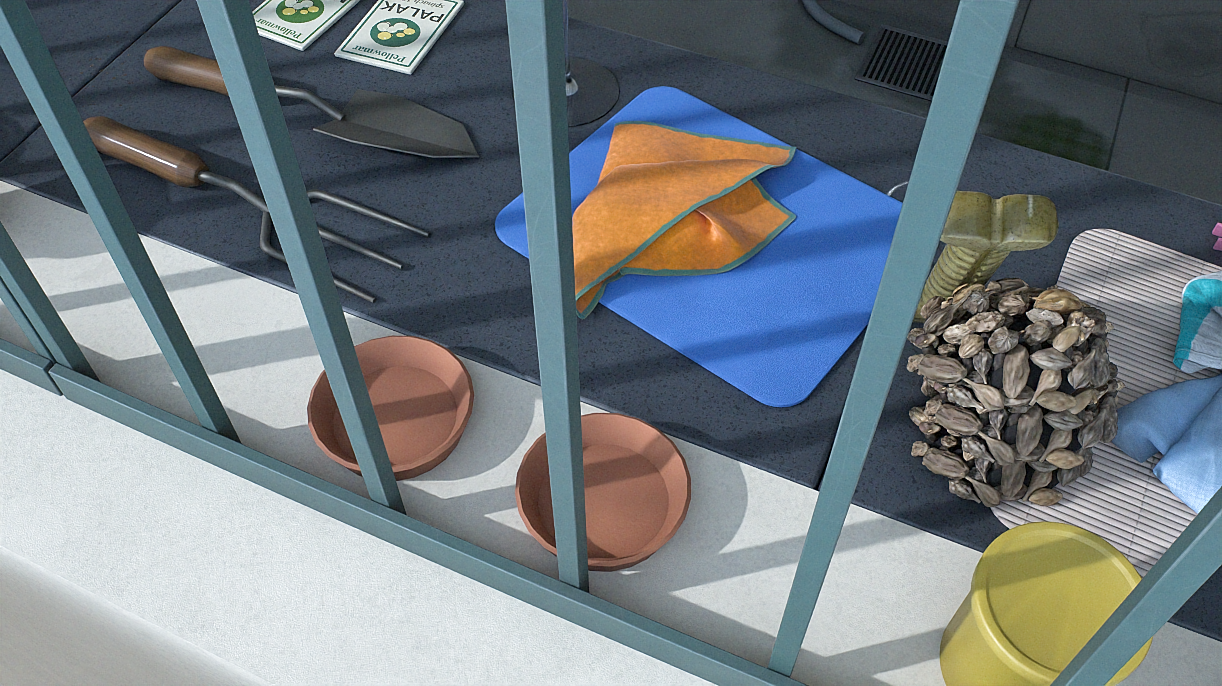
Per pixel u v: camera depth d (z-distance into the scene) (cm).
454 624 59.9
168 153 78.9
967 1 24.1
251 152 40.5
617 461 65.5
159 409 64.7
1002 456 59.6
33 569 63.6
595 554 61.8
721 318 72.4
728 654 55.5
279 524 63.6
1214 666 58.2
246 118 39.0
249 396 69.1
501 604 60.6
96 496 64.7
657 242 74.8
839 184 79.9
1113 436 60.5
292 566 62.0
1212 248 76.6
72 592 63.5
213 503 64.4
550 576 61.6
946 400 63.3
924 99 222.3
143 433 67.0
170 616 60.1
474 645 59.2
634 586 61.3
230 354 71.1
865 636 59.4
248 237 77.4
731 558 62.3
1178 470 63.5
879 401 35.7
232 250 76.6
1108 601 51.6
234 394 69.2
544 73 31.2
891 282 31.5
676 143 81.8
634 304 73.1
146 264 53.2
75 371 66.4
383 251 76.5
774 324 72.1
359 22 92.3
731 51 231.6
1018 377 56.2
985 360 57.1
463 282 74.8
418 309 73.3
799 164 81.2
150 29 92.0
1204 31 212.0
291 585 61.3
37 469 65.8
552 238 36.7
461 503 64.5
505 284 74.7
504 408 68.5
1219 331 70.4
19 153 82.8
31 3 94.4
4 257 58.8
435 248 76.7
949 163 27.5
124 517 63.9
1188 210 78.9
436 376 69.3
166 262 76.0
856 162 81.8
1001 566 52.8
